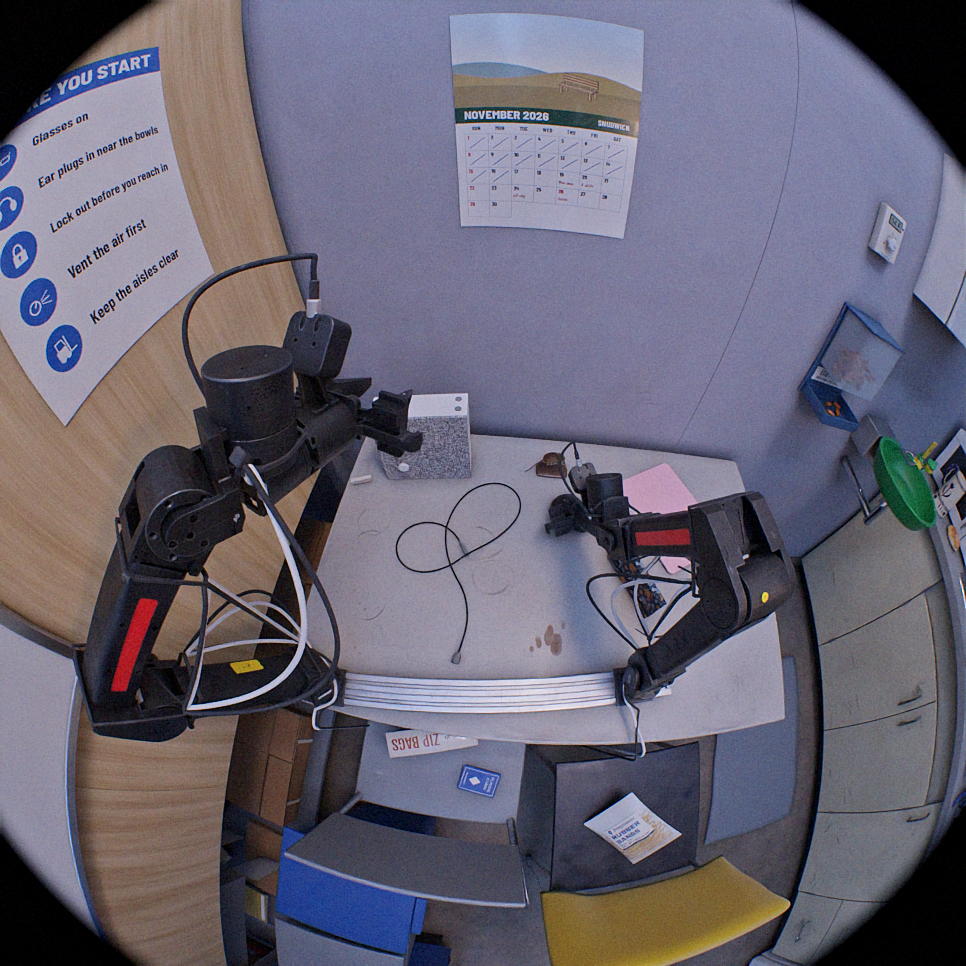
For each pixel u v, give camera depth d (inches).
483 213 19.21
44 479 7.21
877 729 19.88
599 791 25.52
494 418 35.28
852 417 21.33
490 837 34.28
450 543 29.61
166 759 11.73
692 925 8.29
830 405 22.95
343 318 27.21
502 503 31.70
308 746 35.61
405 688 21.92
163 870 6.56
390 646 24.76
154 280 11.14
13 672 3.82
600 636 24.59
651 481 32.06
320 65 9.67
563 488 32.40
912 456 18.31
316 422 10.34
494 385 31.81
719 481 32.22
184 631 15.77
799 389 24.45
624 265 20.71
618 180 15.75
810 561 48.01
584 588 26.88
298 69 9.57
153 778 10.13
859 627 32.06
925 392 17.21
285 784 29.50
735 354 24.17
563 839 22.78
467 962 19.04
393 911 14.63
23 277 3.70
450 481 33.26
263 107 11.56
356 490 33.02
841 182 8.69
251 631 22.46
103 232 6.90
